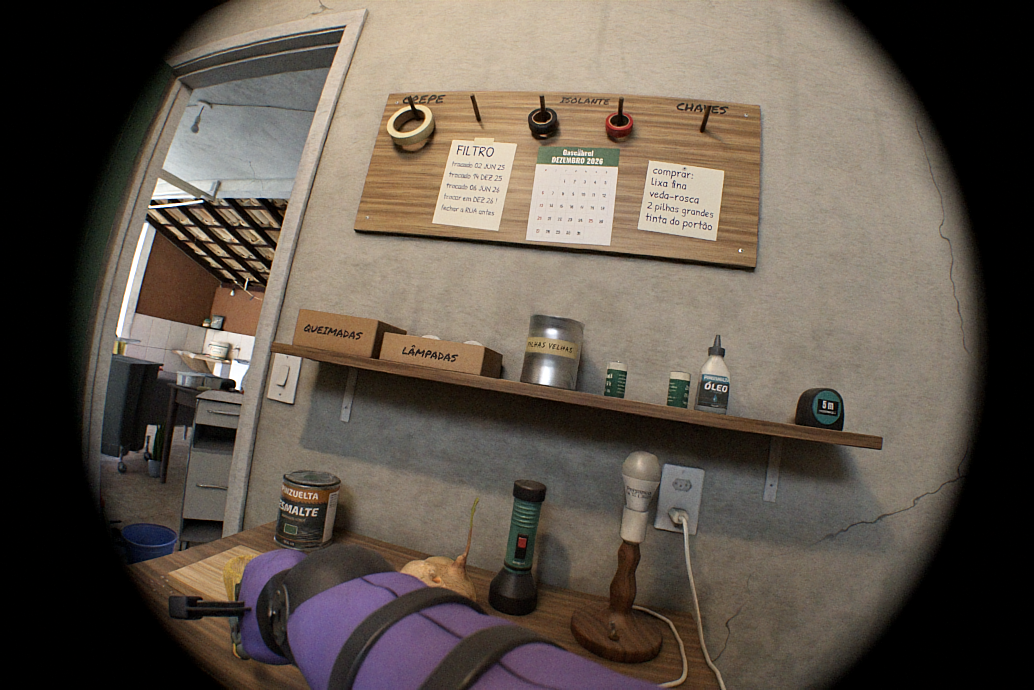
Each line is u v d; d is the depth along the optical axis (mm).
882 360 680
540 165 833
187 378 2801
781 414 701
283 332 904
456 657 114
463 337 826
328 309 890
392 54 970
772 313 729
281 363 884
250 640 267
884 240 707
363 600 161
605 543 723
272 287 906
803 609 644
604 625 555
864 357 687
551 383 655
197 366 5838
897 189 714
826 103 763
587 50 874
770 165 767
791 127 769
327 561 209
